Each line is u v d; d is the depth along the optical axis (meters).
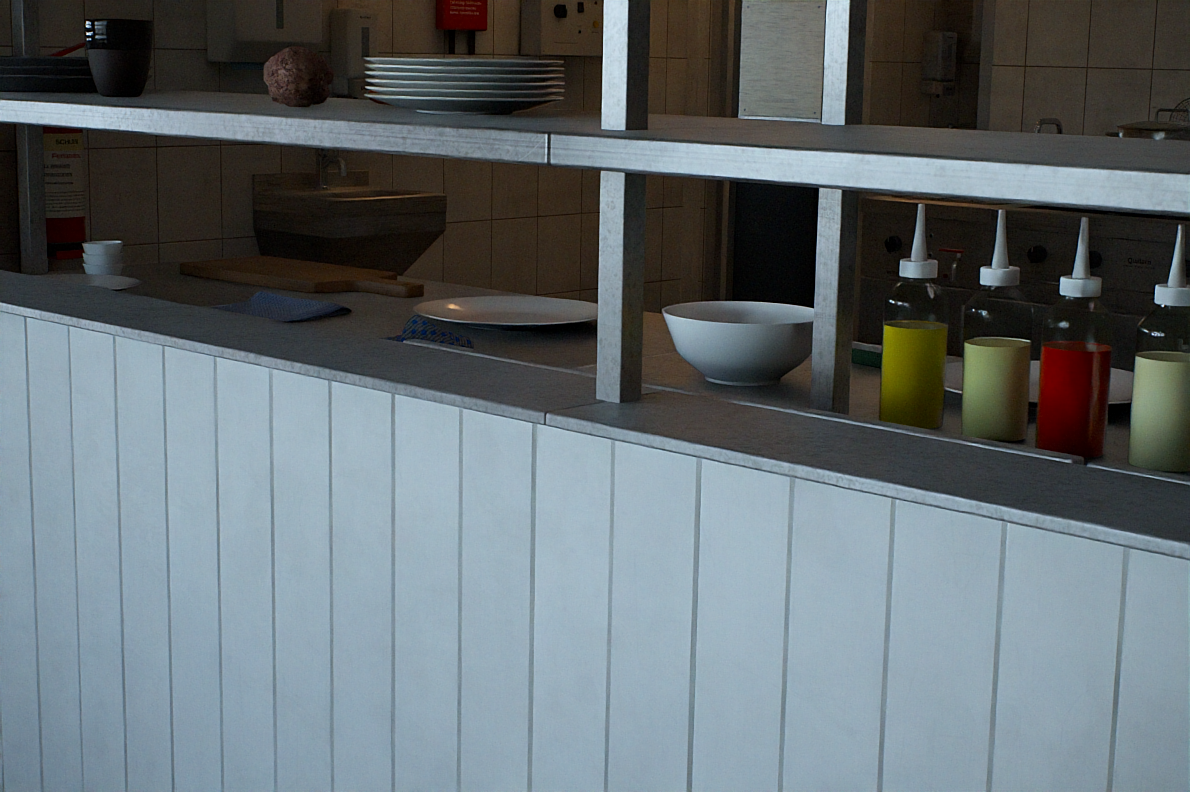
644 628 1.636
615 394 1.675
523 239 5.866
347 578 1.915
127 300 2.269
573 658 1.702
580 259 6.070
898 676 1.457
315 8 4.990
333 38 5.181
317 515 1.937
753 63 7.056
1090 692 1.343
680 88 6.316
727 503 1.555
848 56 1.854
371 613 1.895
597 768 1.698
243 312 2.554
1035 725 1.378
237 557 2.043
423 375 1.793
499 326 2.423
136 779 2.238
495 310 2.613
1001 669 1.392
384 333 2.435
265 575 2.011
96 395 2.198
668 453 1.593
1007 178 1.288
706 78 6.267
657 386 1.755
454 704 1.823
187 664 2.135
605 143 1.539
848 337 1.919
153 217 4.862
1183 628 1.288
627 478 1.629
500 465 1.738
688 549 1.590
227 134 1.889
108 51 2.256
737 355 2.063
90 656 2.277
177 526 2.115
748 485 1.538
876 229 4.960
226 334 2.020
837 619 1.491
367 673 1.911
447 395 1.709
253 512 2.013
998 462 1.459
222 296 2.758
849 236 1.896
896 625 1.453
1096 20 5.281
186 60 4.871
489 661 1.781
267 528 1.999
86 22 2.264
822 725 1.514
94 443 2.213
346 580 1.916
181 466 2.096
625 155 1.526
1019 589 1.373
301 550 1.963
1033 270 4.655
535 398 1.687
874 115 6.940
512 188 5.801
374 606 1.890
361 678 1.919
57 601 2.316
